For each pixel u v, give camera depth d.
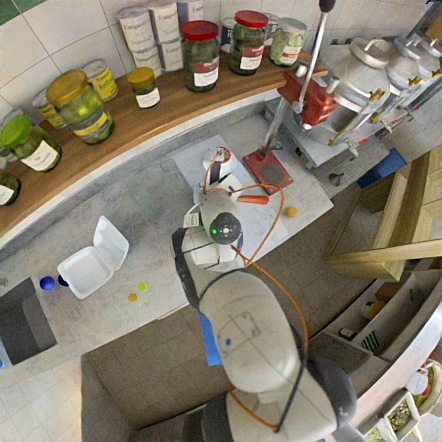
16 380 0.613
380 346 1.057
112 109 0.404
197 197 0.581
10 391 0.649
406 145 1.668
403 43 0.493
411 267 1.369
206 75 0.359
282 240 0.806
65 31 0.257
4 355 0.639
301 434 0.148
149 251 0.787
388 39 0.725
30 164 0.313
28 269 0.751
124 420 1.254
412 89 0.590
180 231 0.486
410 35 0.714
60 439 0.694
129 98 0.411
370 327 1.094
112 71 0.409
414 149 1.596
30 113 0.362
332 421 0.151
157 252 0.787
